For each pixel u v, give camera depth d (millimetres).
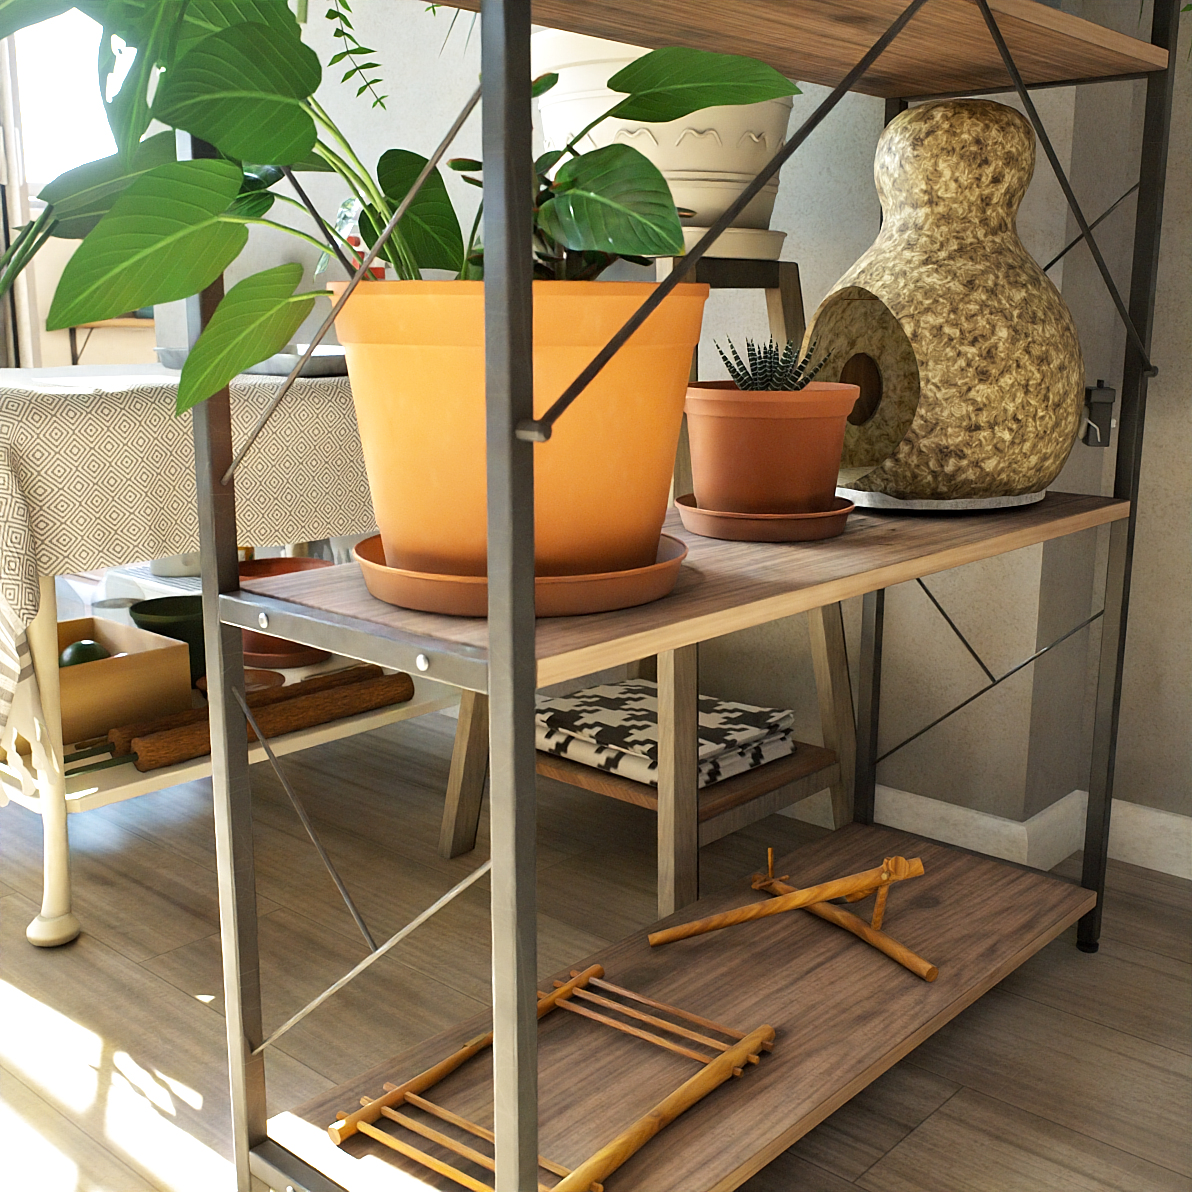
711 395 1140
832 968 1327
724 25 1122
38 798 1557
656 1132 1054
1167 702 1718
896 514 1310
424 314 831
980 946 1373
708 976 1310
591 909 1626
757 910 1353
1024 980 1461
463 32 2126
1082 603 1741
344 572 1023
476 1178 1008
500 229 718
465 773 1748
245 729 987
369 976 1463
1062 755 1764
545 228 820
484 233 727
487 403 745
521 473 748
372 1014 1386
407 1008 1398
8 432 1368
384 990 1434
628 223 776
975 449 1243
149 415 1479
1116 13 1570
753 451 1143
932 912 1449
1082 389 1318
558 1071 1148
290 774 2082
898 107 1518
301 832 1857
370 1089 1121
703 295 902
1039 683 1677
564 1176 993
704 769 1623
